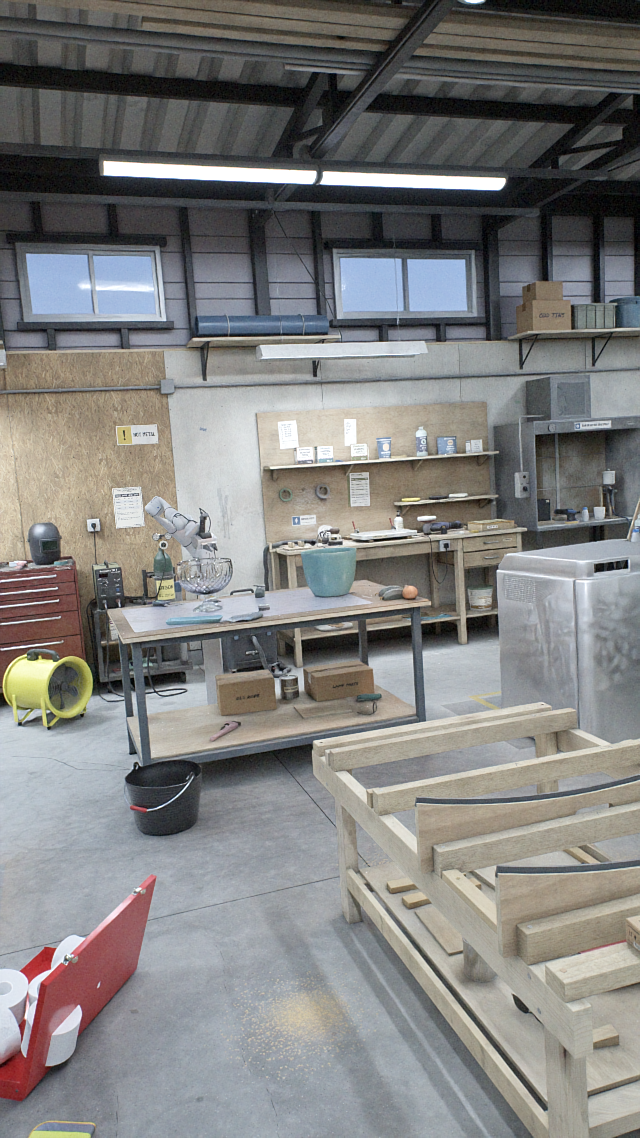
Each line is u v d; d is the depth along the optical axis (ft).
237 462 21.727
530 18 13.041
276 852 11.103
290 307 22.084
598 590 13.239
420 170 17.461
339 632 21.178
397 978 8.293
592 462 24.395
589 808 11.827
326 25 12.334
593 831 6.889
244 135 18.912
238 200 19.143
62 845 11.775
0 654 18.847
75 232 20.317
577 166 22.329
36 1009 6.866
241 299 21.714
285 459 22.047
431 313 23.296
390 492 23.060
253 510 21.986
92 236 20.149
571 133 19.561
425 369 23.088
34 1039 6.914
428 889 6.739
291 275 22.008
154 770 12.621
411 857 7.011
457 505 23.731
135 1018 7.975
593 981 5.019
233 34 12.413
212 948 9.015
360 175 17.049
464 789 7.916
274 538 22.171
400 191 22.355
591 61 14.136
